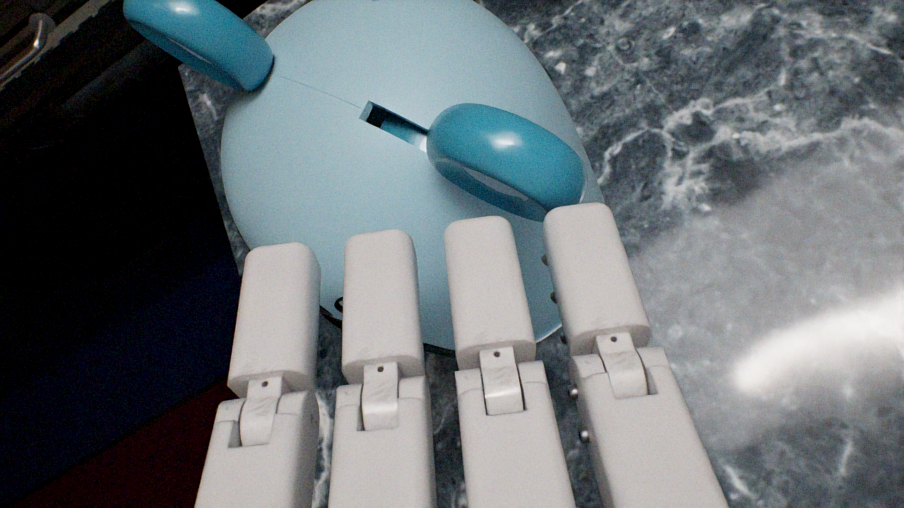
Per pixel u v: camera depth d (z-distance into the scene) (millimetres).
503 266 106
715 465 249
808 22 277
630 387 93
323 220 155
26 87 639
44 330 1455
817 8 277
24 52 574
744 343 256
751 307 258
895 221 246
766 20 285
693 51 294
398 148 148
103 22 611
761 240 263
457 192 152
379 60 152
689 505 76
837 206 255
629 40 308
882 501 226
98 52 636
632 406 87
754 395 250
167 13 140
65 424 1355
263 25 412
